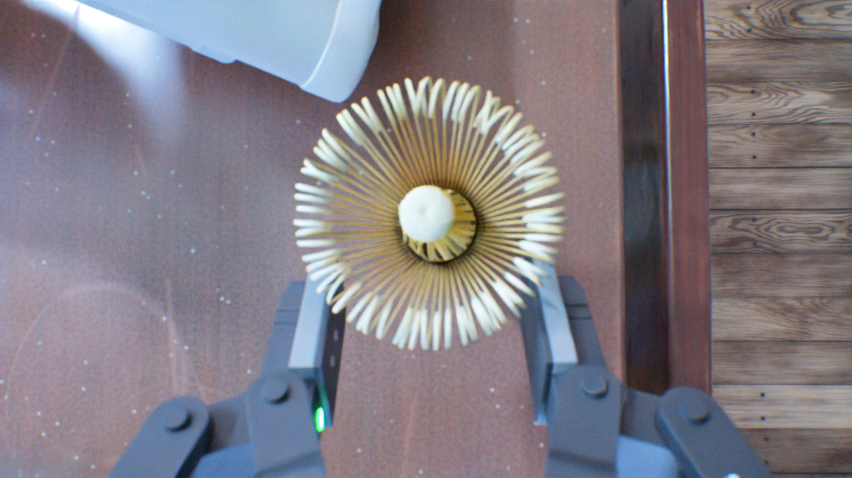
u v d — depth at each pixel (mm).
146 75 251
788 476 930
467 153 242
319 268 153
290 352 138
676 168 256
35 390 248
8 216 252
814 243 942
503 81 242
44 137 252
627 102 315
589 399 120
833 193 943
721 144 956
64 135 252
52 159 252
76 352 248
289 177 245
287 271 244
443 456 237
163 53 251
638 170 296
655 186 270
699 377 252
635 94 301
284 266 244
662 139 260
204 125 248
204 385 244
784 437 933
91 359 247
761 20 960
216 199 247
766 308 942
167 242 247
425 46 244
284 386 122
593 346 137
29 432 248
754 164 952
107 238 249
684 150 256
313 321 139
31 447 247
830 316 936
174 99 250
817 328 936
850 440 927
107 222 249
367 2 183
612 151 238
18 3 255
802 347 937
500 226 240
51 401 248
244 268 245
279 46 174
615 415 117
